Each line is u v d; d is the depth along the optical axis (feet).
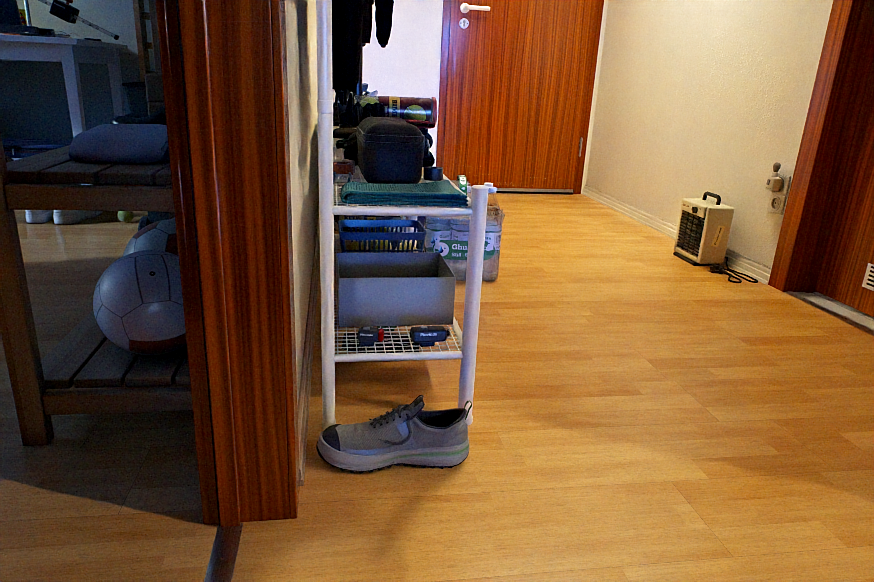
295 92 4.077
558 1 11.937
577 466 3.861
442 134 12.479
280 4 2.491
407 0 11.618
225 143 2.626
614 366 5.258
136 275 3.817
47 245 7.862
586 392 4.792
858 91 6.708
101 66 11.201
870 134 6.670
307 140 5.880
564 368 5.176
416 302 4.458
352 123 5.086
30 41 8.835
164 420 4.140
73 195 3.378
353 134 5.647
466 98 12.267
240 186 2.693
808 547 3.267
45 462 3.651
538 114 12.587
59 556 2.968
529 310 6.445
